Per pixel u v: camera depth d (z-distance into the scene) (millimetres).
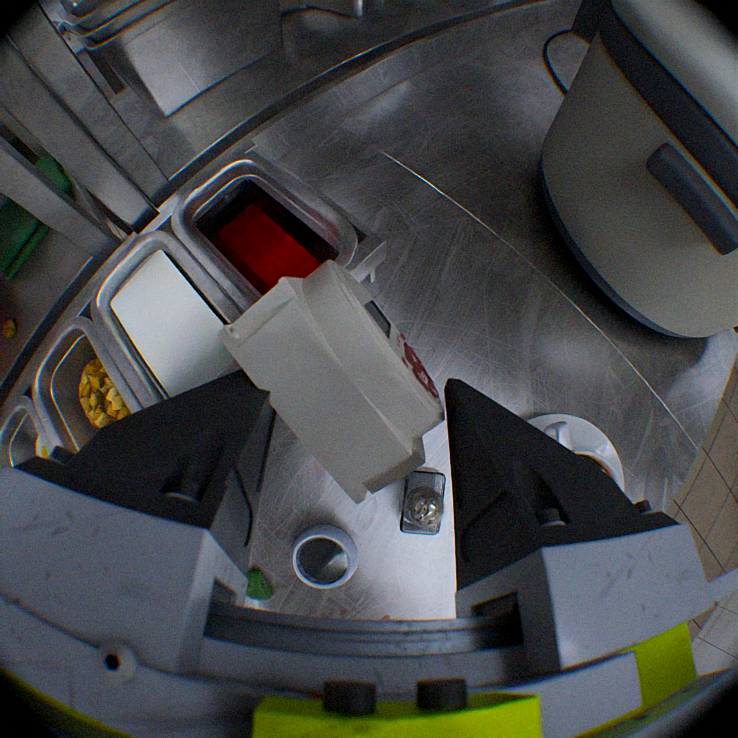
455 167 372
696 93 112
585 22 194
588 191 260
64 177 296
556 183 305
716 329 251
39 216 212
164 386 247
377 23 375
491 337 327
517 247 347
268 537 294
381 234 354
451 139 383
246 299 242
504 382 317
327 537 268
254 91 341
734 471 1068
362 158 378
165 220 265
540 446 76
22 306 293
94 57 897
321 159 380
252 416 71
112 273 254
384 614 274
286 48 364
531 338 326
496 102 401
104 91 902
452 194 363
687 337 300
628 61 148
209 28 264
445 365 323
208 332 256
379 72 368
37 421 228
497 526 62
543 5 420
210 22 258
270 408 85
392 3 394
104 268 300
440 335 329
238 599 59
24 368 297
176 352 254
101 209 496
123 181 220
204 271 250
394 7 389
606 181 232
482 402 94
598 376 315
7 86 90
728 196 135
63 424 243
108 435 54
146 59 245
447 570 282
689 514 1051
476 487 74
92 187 200
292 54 359
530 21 450
